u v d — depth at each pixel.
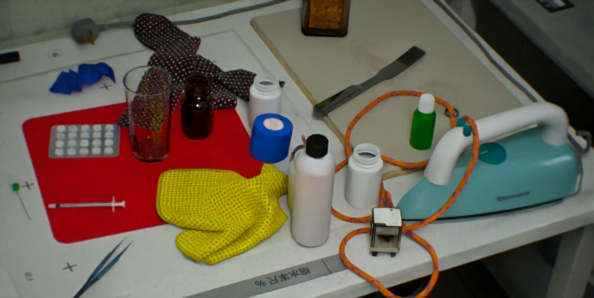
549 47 1.909
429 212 1.604
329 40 1.921
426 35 1.946
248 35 1.949
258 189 1.566
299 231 1.553
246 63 1.884
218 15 1.980
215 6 2.012
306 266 1.540
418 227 1.573
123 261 1.530
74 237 1.556
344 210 1.626
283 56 1.880
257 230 1.547
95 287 1.493
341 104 1.784
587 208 1.657
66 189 1.628
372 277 1.520
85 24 1.887
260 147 1.678
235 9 1.995
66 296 1.478
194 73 1.831
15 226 1.571
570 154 1.635
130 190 1.633
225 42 1.926
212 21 1.976
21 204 1.605
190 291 1.498
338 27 1.909
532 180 1.619
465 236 1.601
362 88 1.812
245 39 1.940
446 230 1.608
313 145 1.470
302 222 1.540
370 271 1.541
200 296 1.490
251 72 1.848
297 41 1.914
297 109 1.797
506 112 1.583
